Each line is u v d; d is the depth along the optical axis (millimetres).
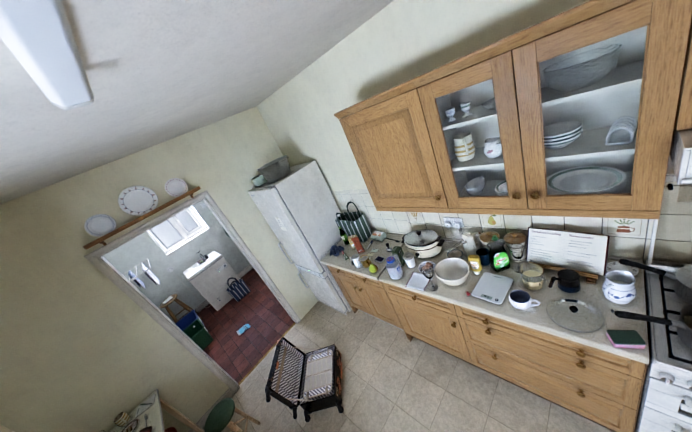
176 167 2263
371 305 2502
